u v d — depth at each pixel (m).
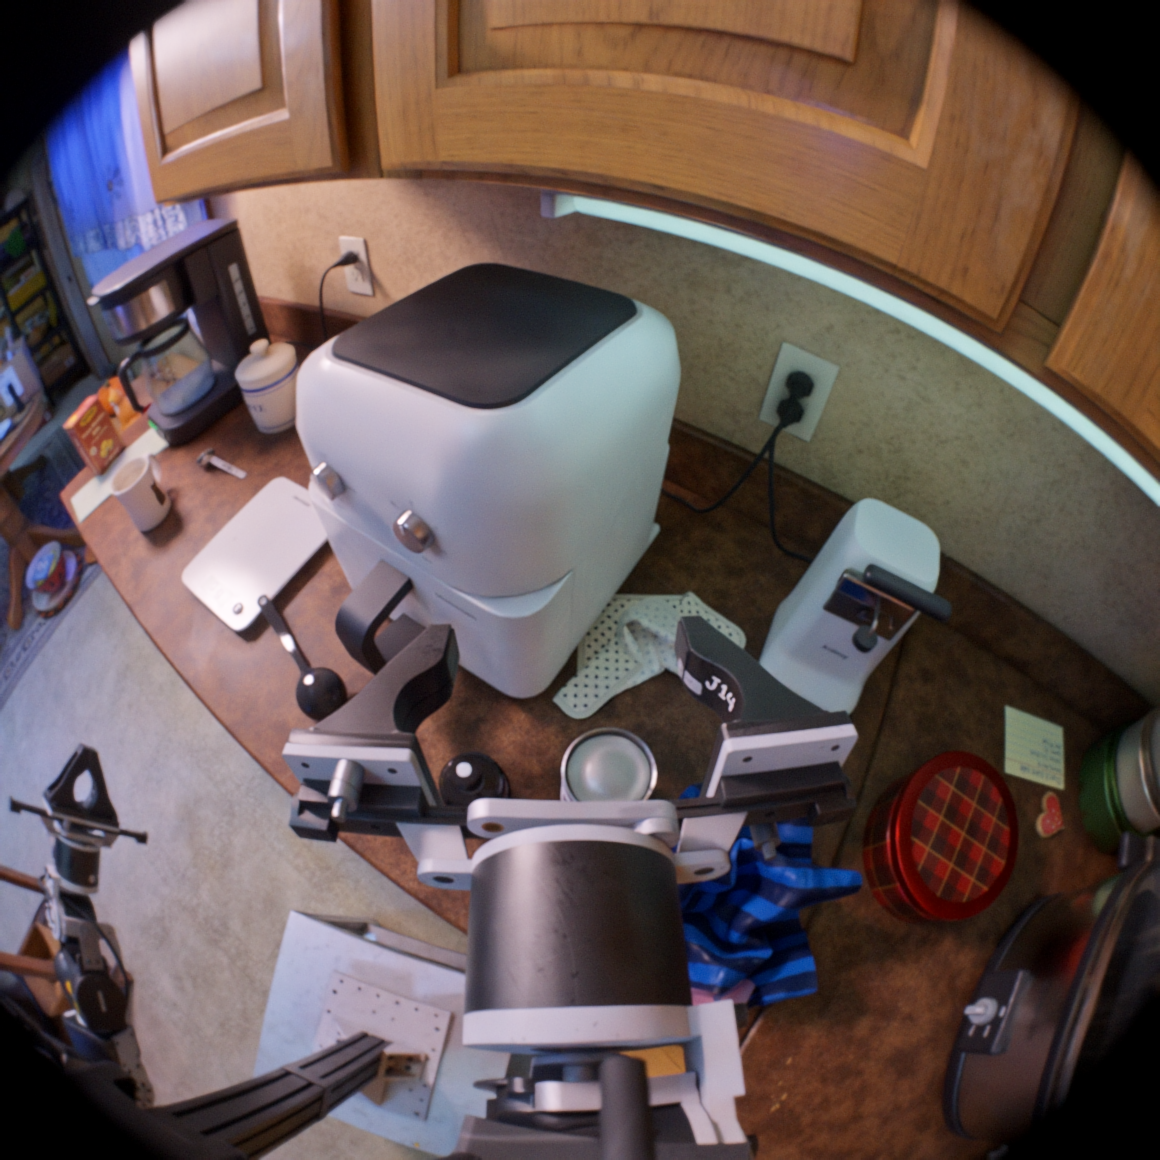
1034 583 0.517
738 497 0.704
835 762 0.151
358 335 0.373
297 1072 0.376
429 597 0.463
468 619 0.446
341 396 0.349
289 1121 0.274
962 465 0.492
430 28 0.154
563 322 0.384
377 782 0.148
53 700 1.348
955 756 0.456
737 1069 0.079
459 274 0.440
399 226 0.655
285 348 0.738
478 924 0.110
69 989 0.217
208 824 1.226
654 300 0.574
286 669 0.565
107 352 2.087
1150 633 0.409
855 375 0.504
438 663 0.190
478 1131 0.058
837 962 0.404
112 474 0.751
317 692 0.516
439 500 0.340
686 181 0.186
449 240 0.640
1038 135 0.078
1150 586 0.381
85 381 2.693
